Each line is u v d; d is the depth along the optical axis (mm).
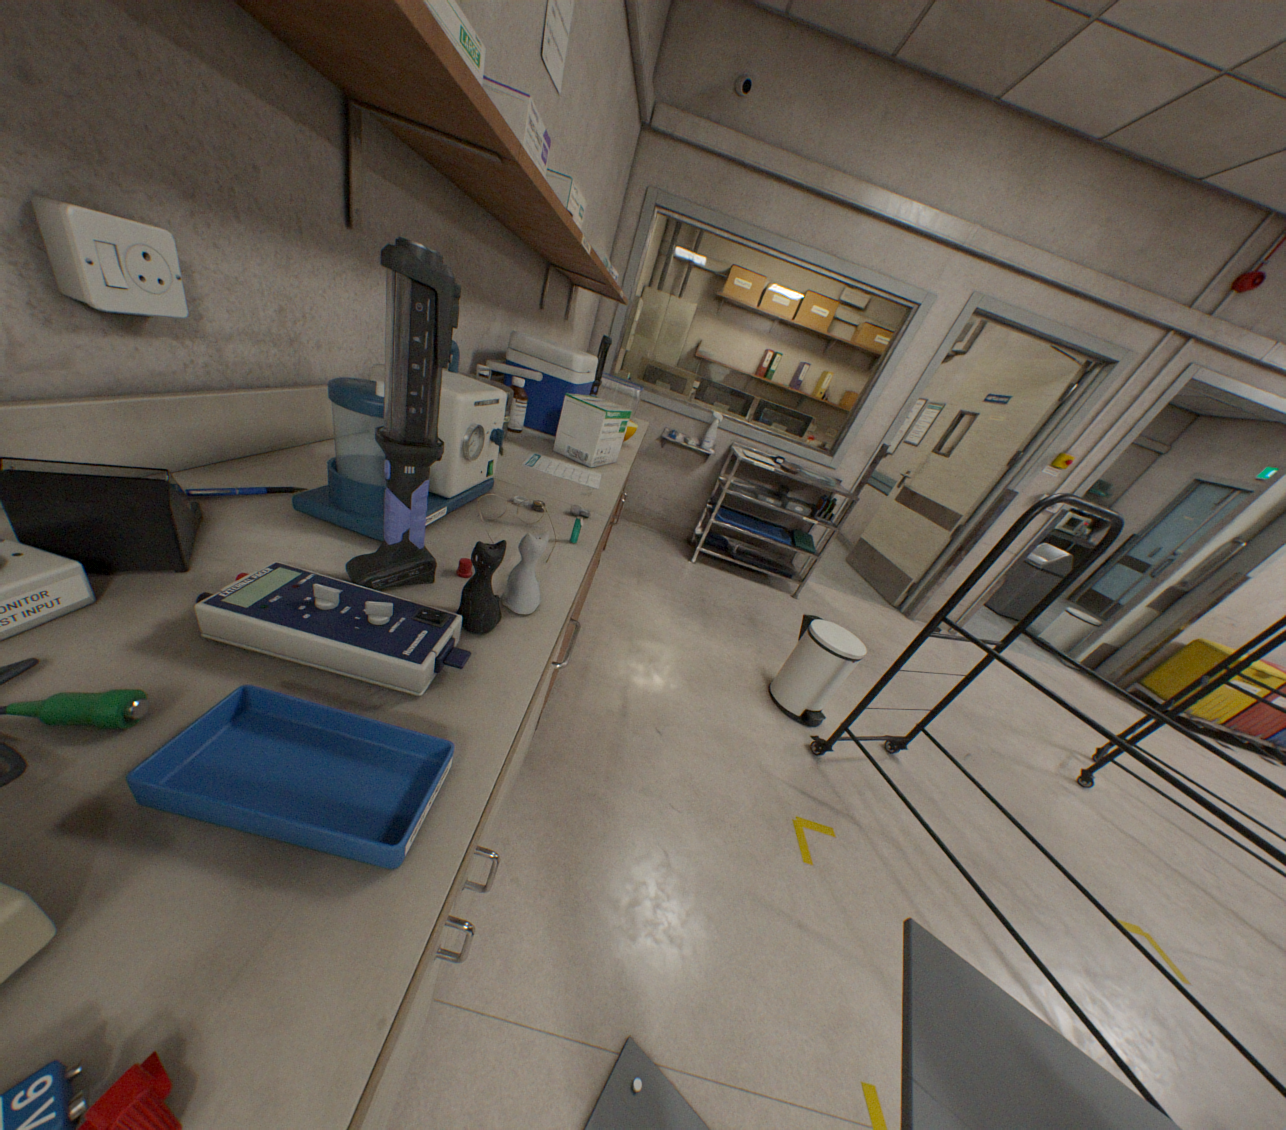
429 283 360
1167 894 1756
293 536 532
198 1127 176
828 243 2542
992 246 2421
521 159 674
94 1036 186
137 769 252
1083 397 2774
